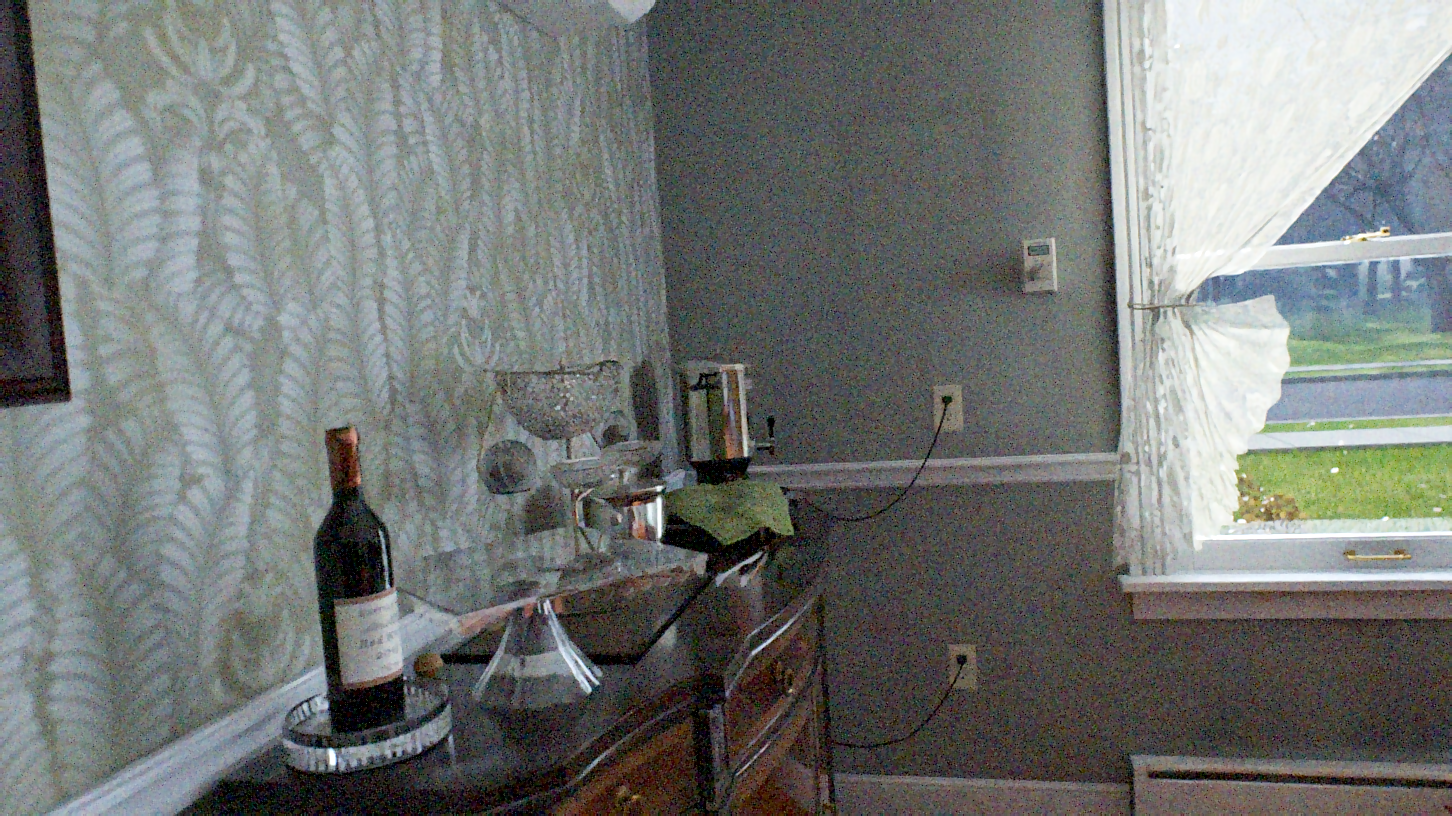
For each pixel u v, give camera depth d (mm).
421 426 1368
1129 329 2276
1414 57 2010
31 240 751
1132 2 2227
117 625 866
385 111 1323
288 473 1095
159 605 912
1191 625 2314
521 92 1748
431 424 1394
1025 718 2419
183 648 937
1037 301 2338
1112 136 2250
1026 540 2386
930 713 2472
